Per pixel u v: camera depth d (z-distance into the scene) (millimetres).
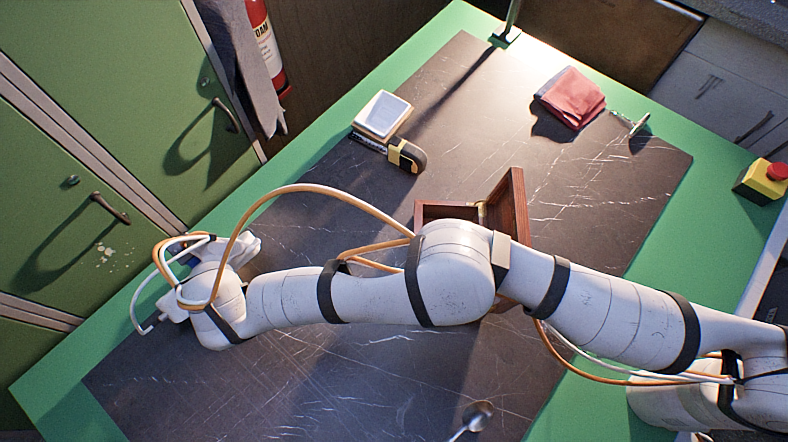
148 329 683
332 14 1709
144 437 698
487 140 970
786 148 1300
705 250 851
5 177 644
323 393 728
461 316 424
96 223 830
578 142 967
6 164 634
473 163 941
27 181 674
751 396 474
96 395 726
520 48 1107
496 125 989
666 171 932
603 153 954
